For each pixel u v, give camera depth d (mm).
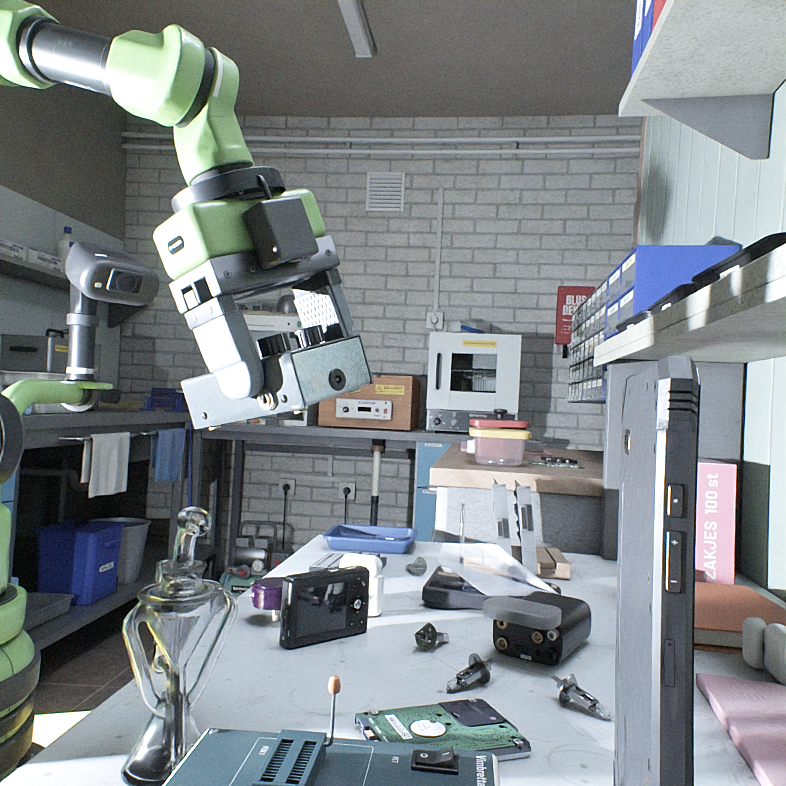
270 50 3162
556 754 491
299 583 660
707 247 1165
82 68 464
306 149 3781
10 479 2103
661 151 1770
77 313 873
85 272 801
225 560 3860
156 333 3926
